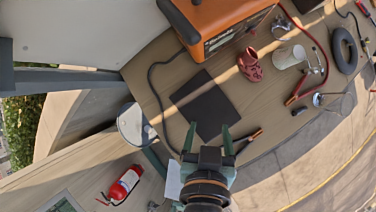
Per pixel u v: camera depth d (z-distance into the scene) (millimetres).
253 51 290
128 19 257
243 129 419
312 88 333
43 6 85
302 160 1176
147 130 866
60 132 570
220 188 117
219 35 211
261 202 1401
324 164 1092
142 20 293
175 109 455
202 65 410
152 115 478
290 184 1262
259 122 403
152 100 467
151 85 449
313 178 1162
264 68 368
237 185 1421
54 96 486
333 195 1081
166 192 733
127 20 259
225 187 127
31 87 150
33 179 328
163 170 1512
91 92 511
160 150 1534
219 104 412
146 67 449
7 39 63
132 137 915
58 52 185
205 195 117
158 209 1029
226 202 126
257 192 1384
